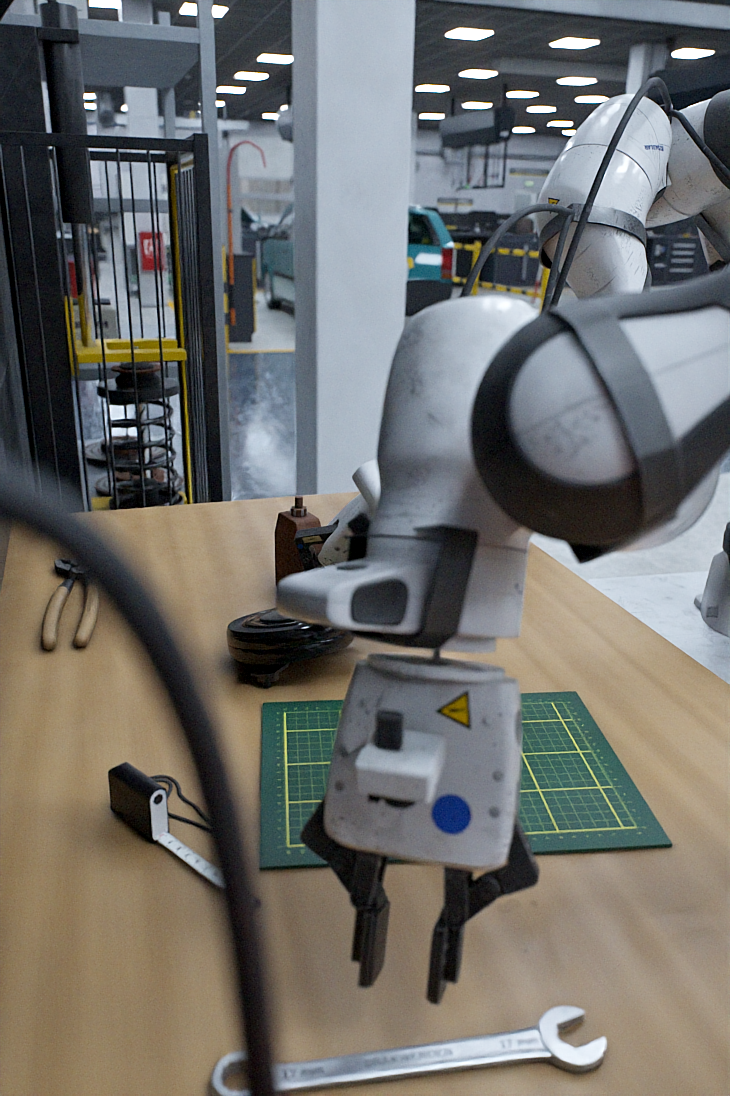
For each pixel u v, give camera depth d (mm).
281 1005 510
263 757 734
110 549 106
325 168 3339
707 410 328
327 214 3399
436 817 452
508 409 346
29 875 604
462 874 456
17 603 1015
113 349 1833
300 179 3559
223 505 1366
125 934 557
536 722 794
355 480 762
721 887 607
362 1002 513
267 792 690
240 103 22623
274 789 694
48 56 1558
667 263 17669
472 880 477
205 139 1482
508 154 29260
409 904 586
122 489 1837
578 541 355
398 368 465
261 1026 144
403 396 457
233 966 139
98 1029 492
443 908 465
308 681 861
